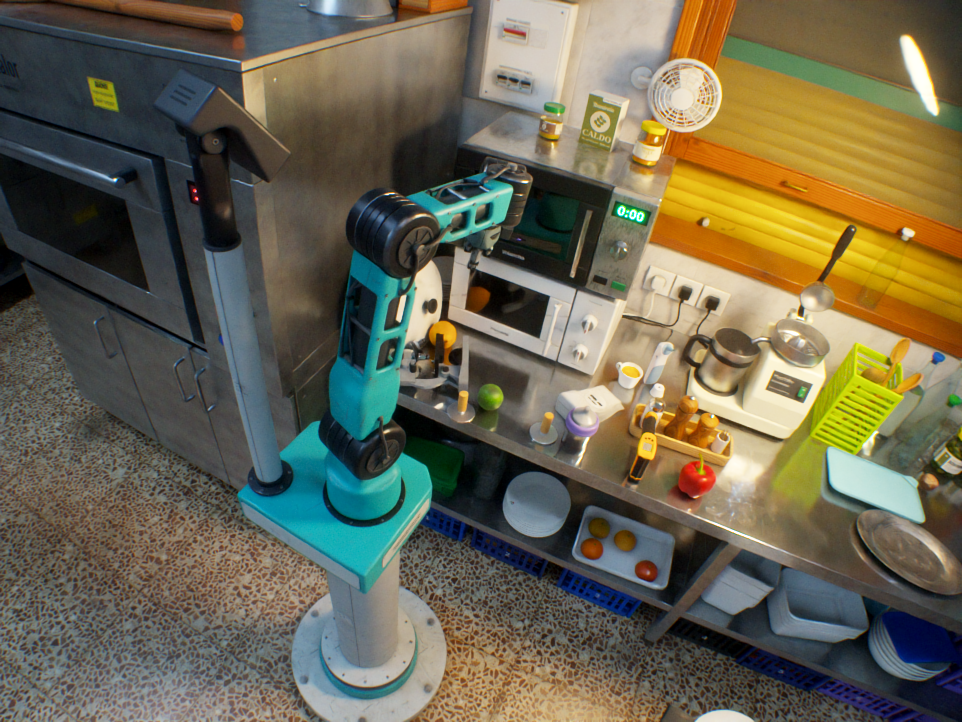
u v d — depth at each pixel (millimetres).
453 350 1472
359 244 744
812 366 1348
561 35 1398
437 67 1434
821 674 1628
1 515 1813
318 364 1463
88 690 1459
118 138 1065
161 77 921
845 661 1524
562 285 1428
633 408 1502
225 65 847
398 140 1405
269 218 1064
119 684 1488
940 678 1492
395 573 1228
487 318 1602
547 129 1379
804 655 1532
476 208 813
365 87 1180
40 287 1709
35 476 1956
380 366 863
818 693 1714
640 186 1252
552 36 1409
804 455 1443
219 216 688
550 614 1863
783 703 1683
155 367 1639
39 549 1749
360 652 1441
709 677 1738
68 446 2083
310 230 1207
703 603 1641
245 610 1730
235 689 1542
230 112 593
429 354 1563
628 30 1373
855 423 1494
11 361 2369
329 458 1009
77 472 2003
